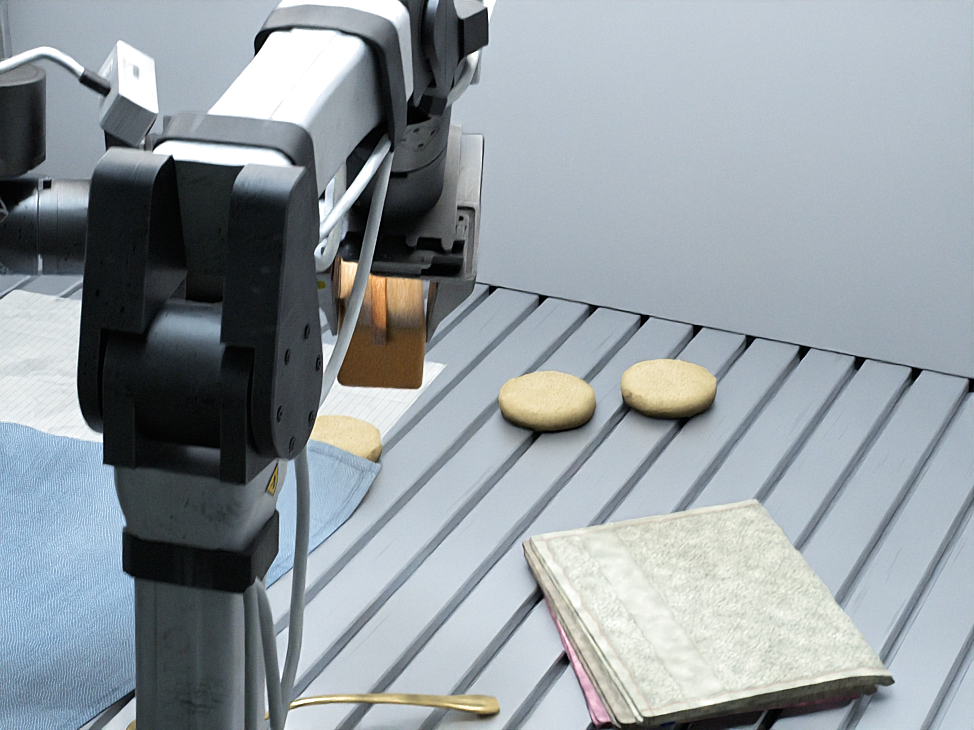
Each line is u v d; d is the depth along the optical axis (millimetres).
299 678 1532
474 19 1188
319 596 1620
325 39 1079
